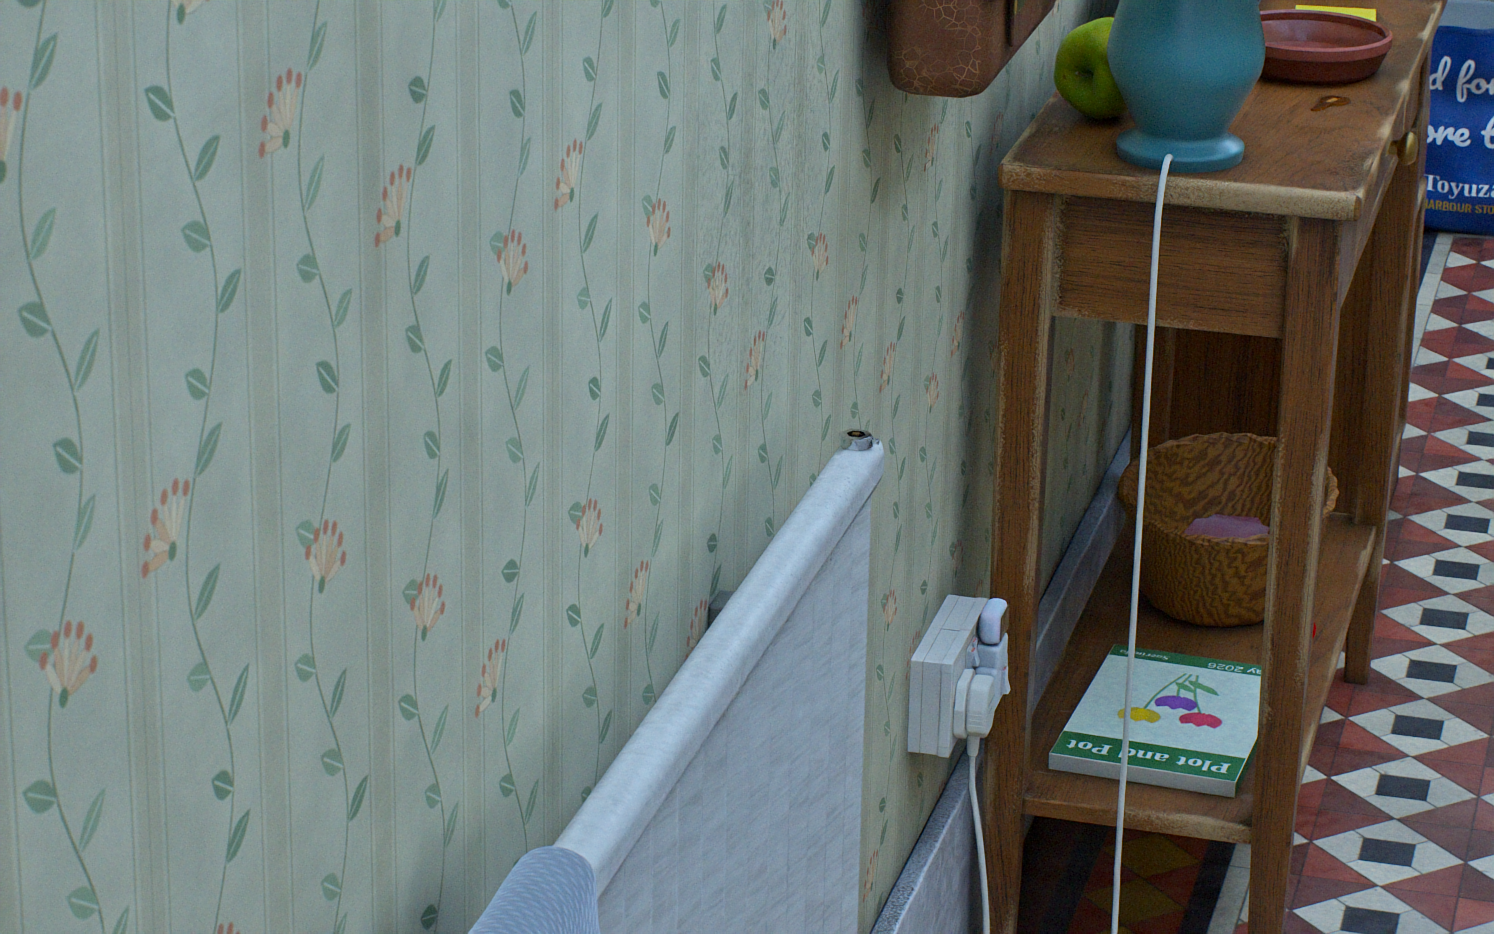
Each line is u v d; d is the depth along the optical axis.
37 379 1.360
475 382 1.857
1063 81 3.167
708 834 2.172
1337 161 3.069
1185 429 4.103
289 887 1.676
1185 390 4.087
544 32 1.904
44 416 1.369
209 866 1.578
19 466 1.353
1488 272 5.324
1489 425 4.721
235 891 1.611
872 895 2.992
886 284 2.788
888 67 2.607
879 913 3.035
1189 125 3.024
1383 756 3.787
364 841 1.769
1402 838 3.612
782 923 2.374
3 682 1.360
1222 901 3.482
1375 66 3.315
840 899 2.539
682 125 2.181
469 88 1.799
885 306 2.793
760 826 2.290
